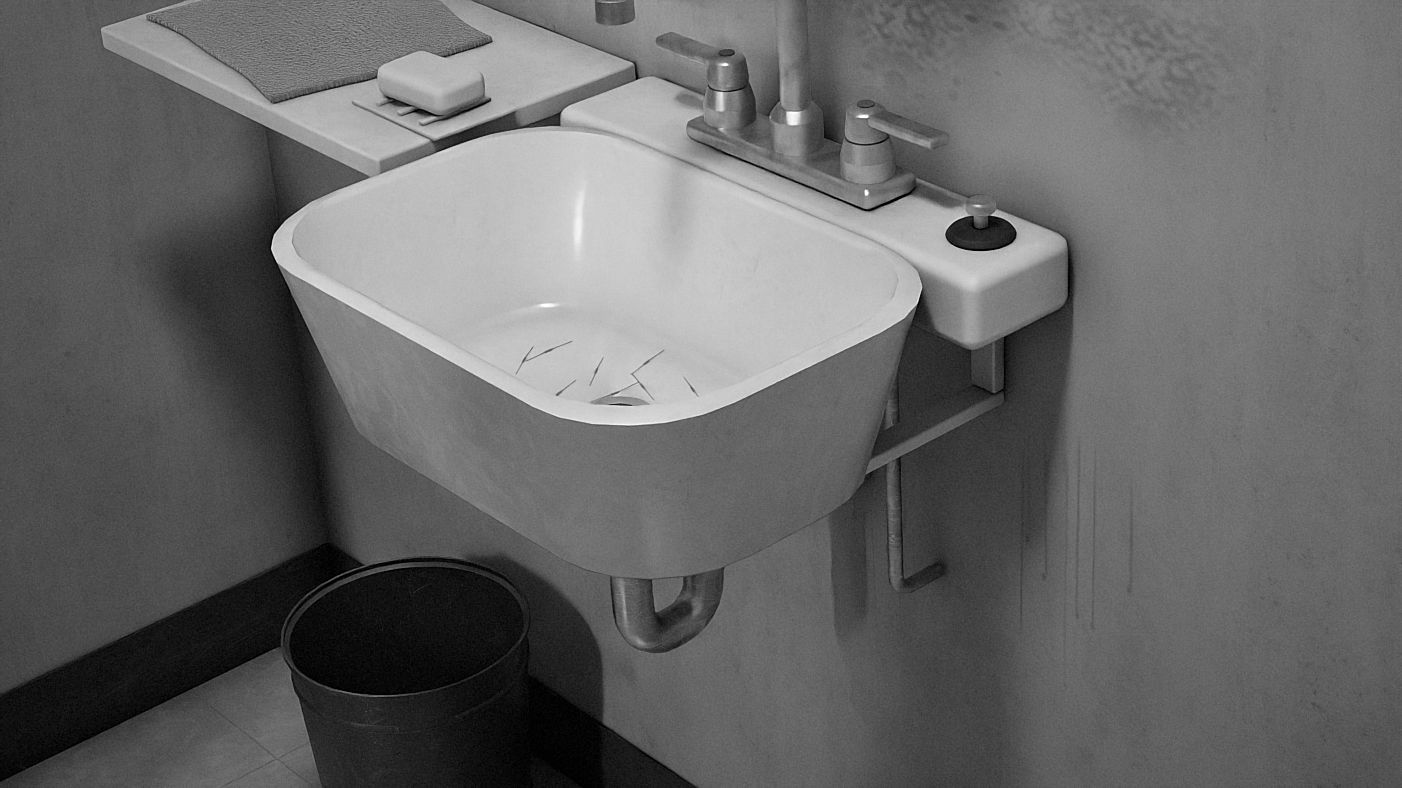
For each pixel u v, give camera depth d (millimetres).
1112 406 1841
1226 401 1752
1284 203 1648
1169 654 1891
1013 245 1790
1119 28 1702
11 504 2620
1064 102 1767
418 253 1981
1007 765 2092
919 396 2005
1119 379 1825
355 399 1870
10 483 2611
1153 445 1823
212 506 2790
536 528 1746
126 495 2711
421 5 2257
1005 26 1784
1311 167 1620
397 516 2761
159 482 2733
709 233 1925
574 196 2022
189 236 2654
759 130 1949
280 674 2866
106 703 2780
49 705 2731
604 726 2579
